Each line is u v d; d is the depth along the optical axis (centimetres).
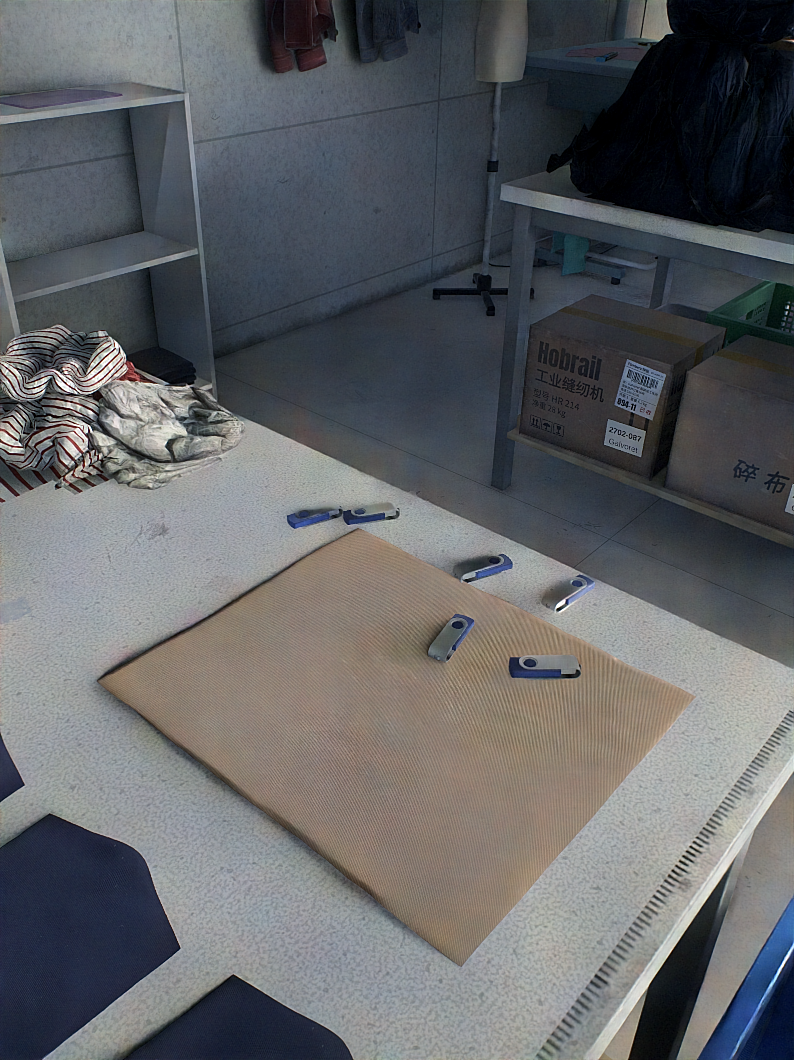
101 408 101.1
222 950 55.1
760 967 78.8
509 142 411.6
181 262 281.4
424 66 353.9
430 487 258.1
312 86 316.7
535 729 70.2
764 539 239.9
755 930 146.6
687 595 219.1
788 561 231.8
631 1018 134.4
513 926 56.8
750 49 182.9
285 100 310.3
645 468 226.9
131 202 280.9
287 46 286.8
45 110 225.0
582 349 224.0
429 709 71.7
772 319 269.5
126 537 91.1
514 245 222.7
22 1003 52.0
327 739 69.1
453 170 389.6
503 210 427.2
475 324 362.6
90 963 54.1
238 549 89.8
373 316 367.4
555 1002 52.9
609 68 348.4
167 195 272.8
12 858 59.7
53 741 68.6
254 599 82.7
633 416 222.7
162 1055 49.6
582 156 209.0
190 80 280.8
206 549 89.6
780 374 207.8
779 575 226.7
